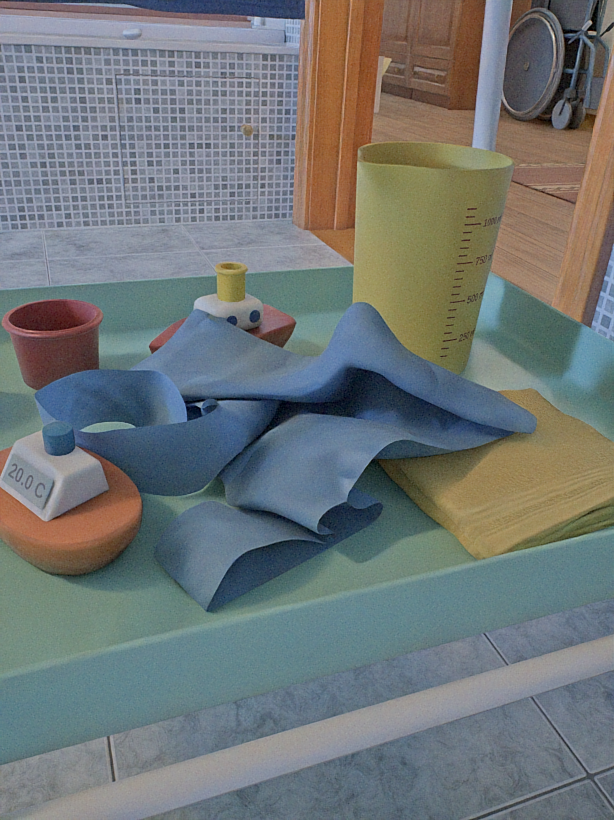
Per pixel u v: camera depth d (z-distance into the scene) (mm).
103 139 1658
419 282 507
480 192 477
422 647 318
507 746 547
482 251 508
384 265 512
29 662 301
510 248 1780
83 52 1559
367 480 433
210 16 1752
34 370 498
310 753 280
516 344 630
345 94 1681
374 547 378
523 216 2090
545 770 531
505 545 353
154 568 355
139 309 607
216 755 275
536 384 561
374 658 309
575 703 585
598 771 533
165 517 391
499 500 385
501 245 1800
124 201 1742
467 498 386
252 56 1685
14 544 335
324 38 1615
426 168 465
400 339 534
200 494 411
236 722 553
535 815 500
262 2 566
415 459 419
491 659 622
